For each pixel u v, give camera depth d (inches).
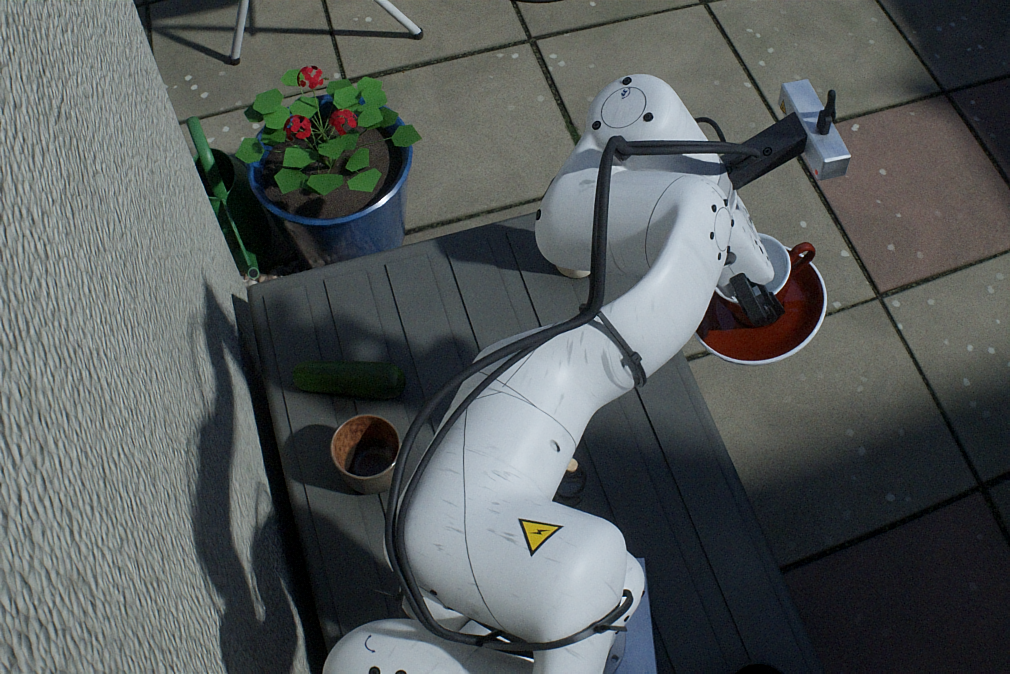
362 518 47.37
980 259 83.66
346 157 77.62
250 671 30.93
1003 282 82.09
